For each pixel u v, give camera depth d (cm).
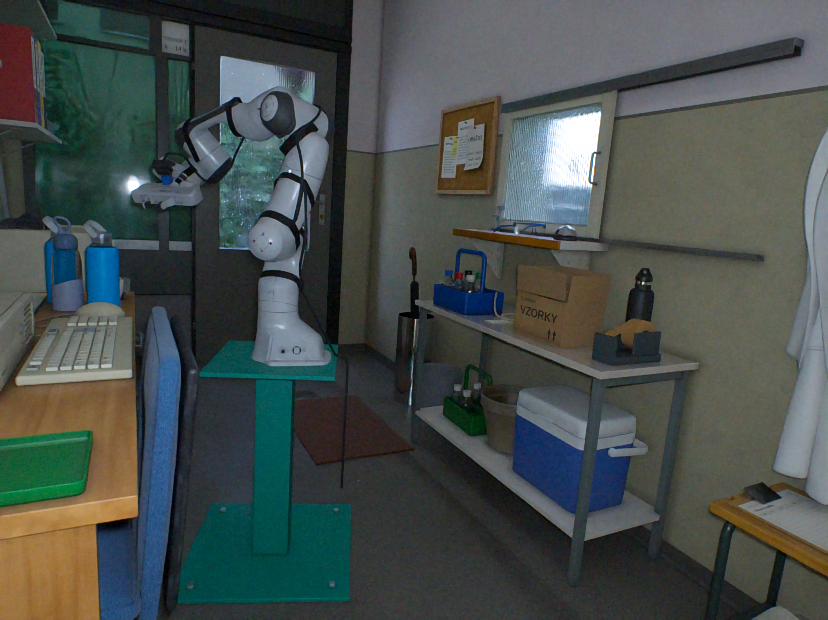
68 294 136.1
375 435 255.2
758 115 147.4
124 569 87.0
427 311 240.8
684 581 166.3
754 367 149.7
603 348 155.2
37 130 206.4
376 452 237.6
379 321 379.5
